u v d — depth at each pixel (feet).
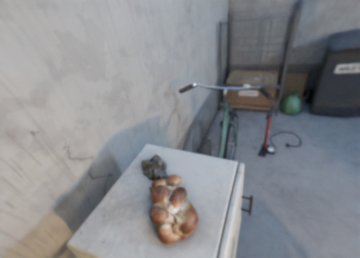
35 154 2.356
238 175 2.418
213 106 9.595
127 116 3.706
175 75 5.318
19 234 2.423
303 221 5.579
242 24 9.613
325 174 6.654
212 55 8.207
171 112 5.398
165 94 4.944
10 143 2.155
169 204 2.009
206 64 7.649
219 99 10.049
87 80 2.820
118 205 2.292
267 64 10.226
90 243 2.012
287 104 9.184
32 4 2.223
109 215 2.211
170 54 4.911
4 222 2.284
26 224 2.448
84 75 2.768
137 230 2.037
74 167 2.829
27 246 2.528
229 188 2.282
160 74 4.595
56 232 2.778
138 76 3.852
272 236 5.346
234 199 2.176
